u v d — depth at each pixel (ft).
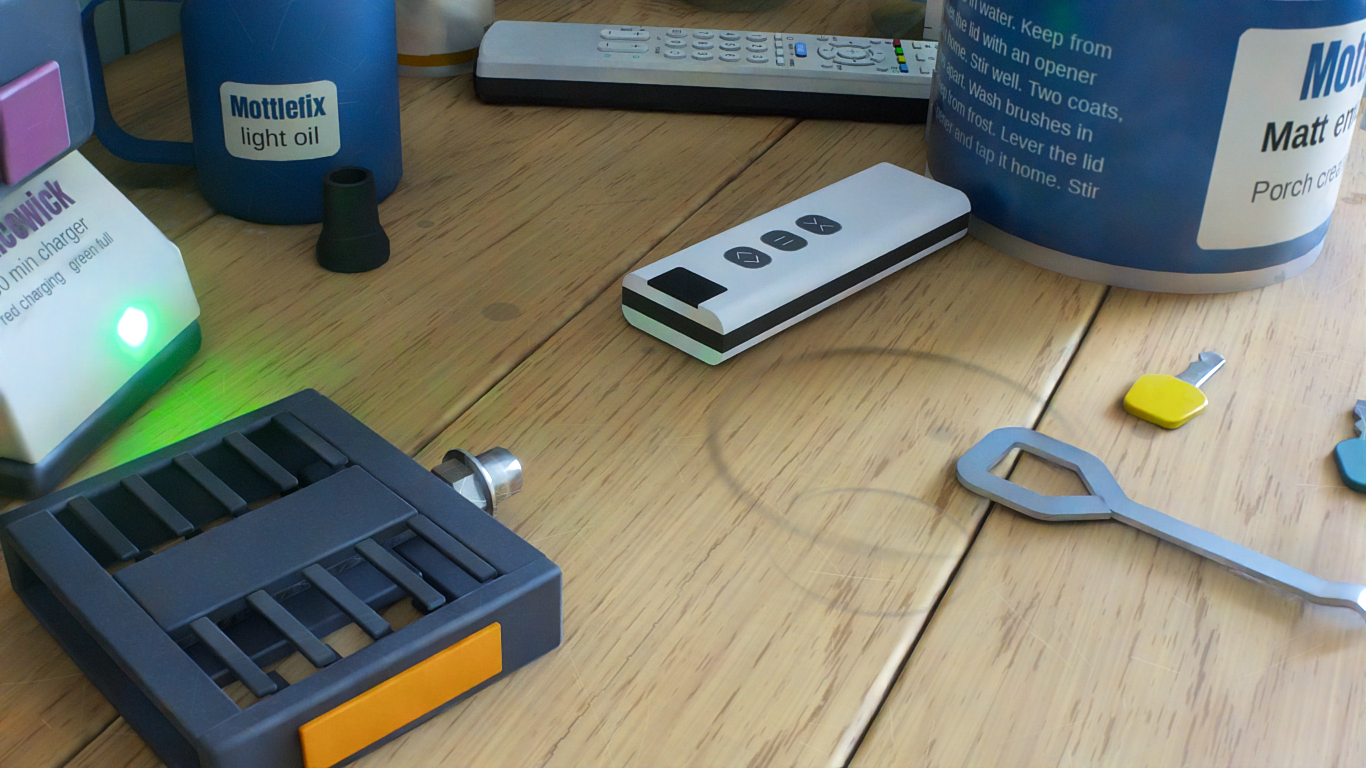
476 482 1.291
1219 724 1.161
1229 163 1.666
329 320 1.628
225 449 1.300
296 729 1.036
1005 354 1.620
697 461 1.436
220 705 1.028
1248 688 1.196
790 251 1.656
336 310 1.646
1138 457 1.467
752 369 1.576
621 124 2.098
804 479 1.418
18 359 1.305
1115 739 1.146
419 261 1.746
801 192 1.936
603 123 2.099
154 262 1.474
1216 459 1.469
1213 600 1.288
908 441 1.476
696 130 2.090
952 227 1.791
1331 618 1.271
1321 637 1.250
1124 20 1.605
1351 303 1.754
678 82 2.106
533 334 1.618
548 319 1.646
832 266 1.645
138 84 2.180
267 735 1.019
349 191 1.677
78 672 1.163
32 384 1.308
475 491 1.290
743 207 1.893
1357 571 1.327
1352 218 1.955
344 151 1.784
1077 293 1.742
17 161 1.283
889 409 1.522
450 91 2.180
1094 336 1.660
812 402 1.528
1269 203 1.707
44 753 1.090
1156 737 1.149
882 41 2.206
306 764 1.053
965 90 1.801
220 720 1.016
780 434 1.478
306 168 1.772
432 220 1.834
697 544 1.332
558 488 1.392
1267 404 1.557
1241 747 1.140
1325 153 1.717
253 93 1.716
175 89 2.166
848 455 1.453
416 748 1.116
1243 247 1.731
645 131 2.081
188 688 1.040
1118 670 1.212
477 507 1.227
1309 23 1.591
